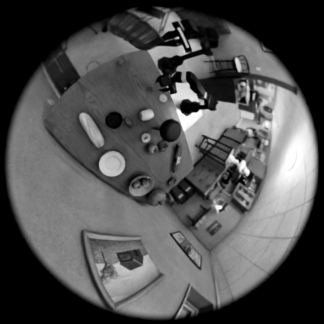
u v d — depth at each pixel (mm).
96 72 219
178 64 410
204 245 1483
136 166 694
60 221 124
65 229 123
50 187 156
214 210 1999
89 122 329
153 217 958
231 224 1506
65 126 275
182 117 881
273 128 1778
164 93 500
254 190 1633
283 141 698
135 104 456
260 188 1443
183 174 1127
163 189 1058
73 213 207
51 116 181
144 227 625
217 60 800
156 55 381
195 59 895
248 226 839
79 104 272
